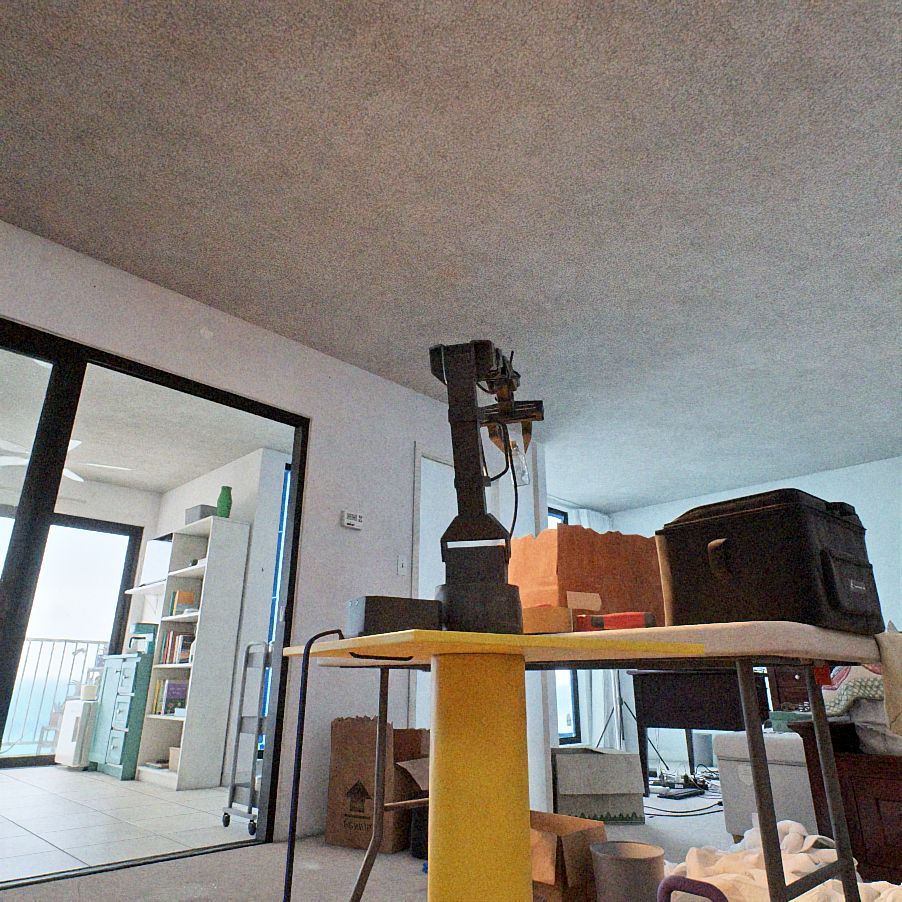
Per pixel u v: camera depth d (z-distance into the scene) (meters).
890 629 4.114
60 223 2.670
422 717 4.756
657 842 2.860
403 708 3.493
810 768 2.253
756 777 0.995
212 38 1.900
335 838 2.781
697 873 1.766
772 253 2.828
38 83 2.047
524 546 1.629
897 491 5.253
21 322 2.625
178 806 3.625
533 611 1.221
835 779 1.174
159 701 4.732
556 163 2.348
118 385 4.122
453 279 3.023
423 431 4.138
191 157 2.331
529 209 2.576
